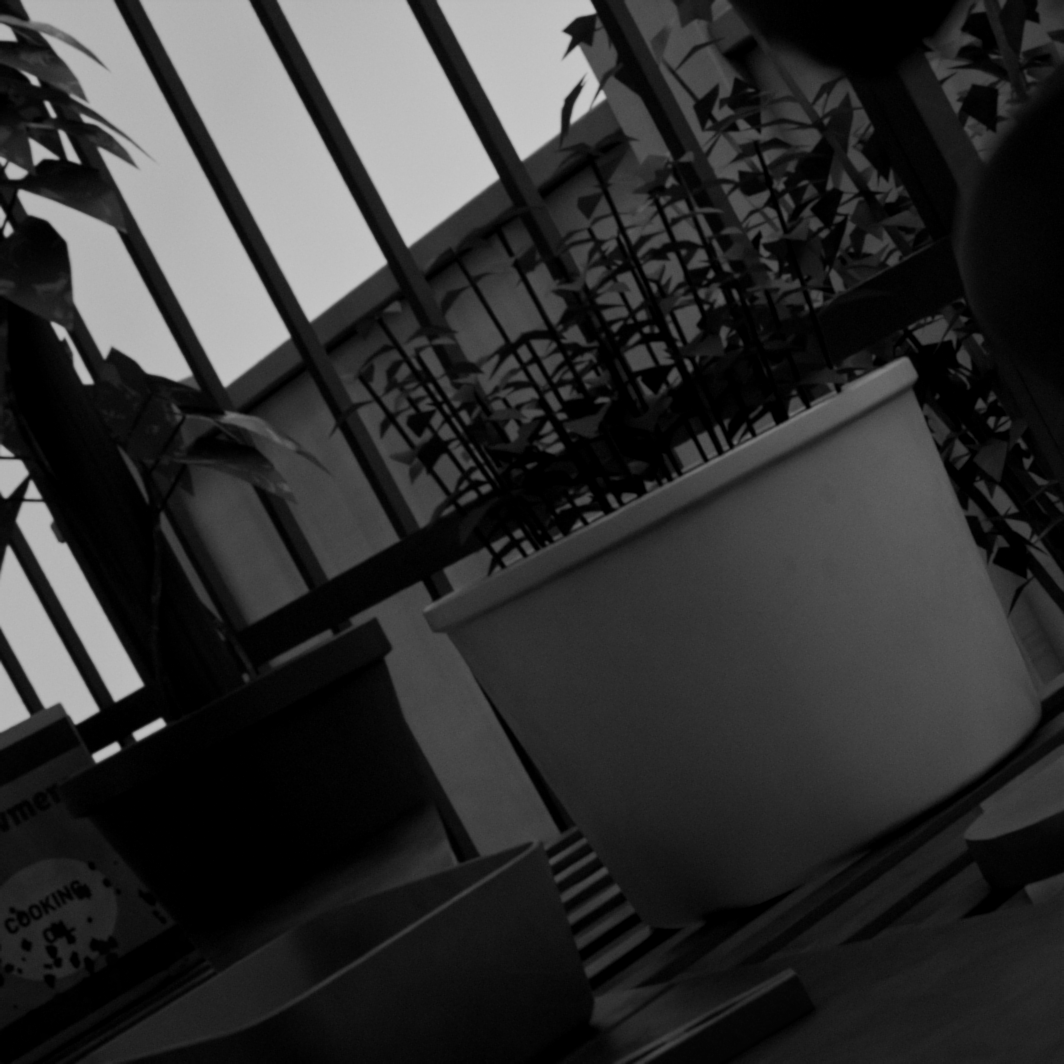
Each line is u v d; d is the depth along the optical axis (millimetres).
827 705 834
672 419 1103
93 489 1193
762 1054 645
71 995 1511
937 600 862
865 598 841
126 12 1263
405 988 730
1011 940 631
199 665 1205
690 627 823
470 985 746
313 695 1163
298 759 1160
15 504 1245
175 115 1272
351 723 1182
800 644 830
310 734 1164
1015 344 92
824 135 3161
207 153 1272
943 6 92
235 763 1147
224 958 1186
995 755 868
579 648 832
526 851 769
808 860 841
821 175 3097
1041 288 89
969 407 3277
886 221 3105
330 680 1170
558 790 885
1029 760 875
